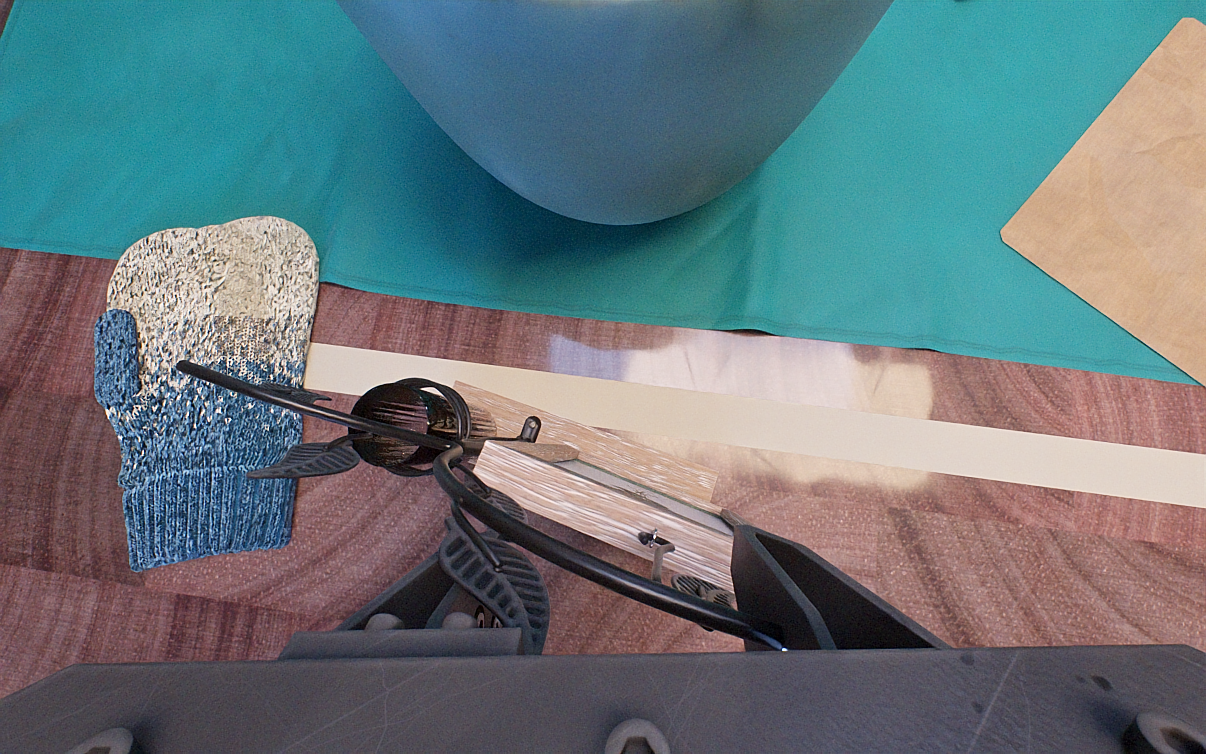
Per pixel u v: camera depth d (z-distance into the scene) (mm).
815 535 325
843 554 322
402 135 394
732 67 159
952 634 311
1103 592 310
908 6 390
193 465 327
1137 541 314
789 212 364
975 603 313
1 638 342
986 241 353
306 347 360
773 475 333
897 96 377
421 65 177
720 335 352
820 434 336
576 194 251
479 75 166
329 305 373
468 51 154
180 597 340
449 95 190
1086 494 321
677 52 146
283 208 388
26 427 368
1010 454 327
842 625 89
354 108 401
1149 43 373
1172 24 375
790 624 75
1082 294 341
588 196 251
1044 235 350
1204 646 302
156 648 335
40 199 402
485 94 177
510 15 133
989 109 371
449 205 381
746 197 364
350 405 358
